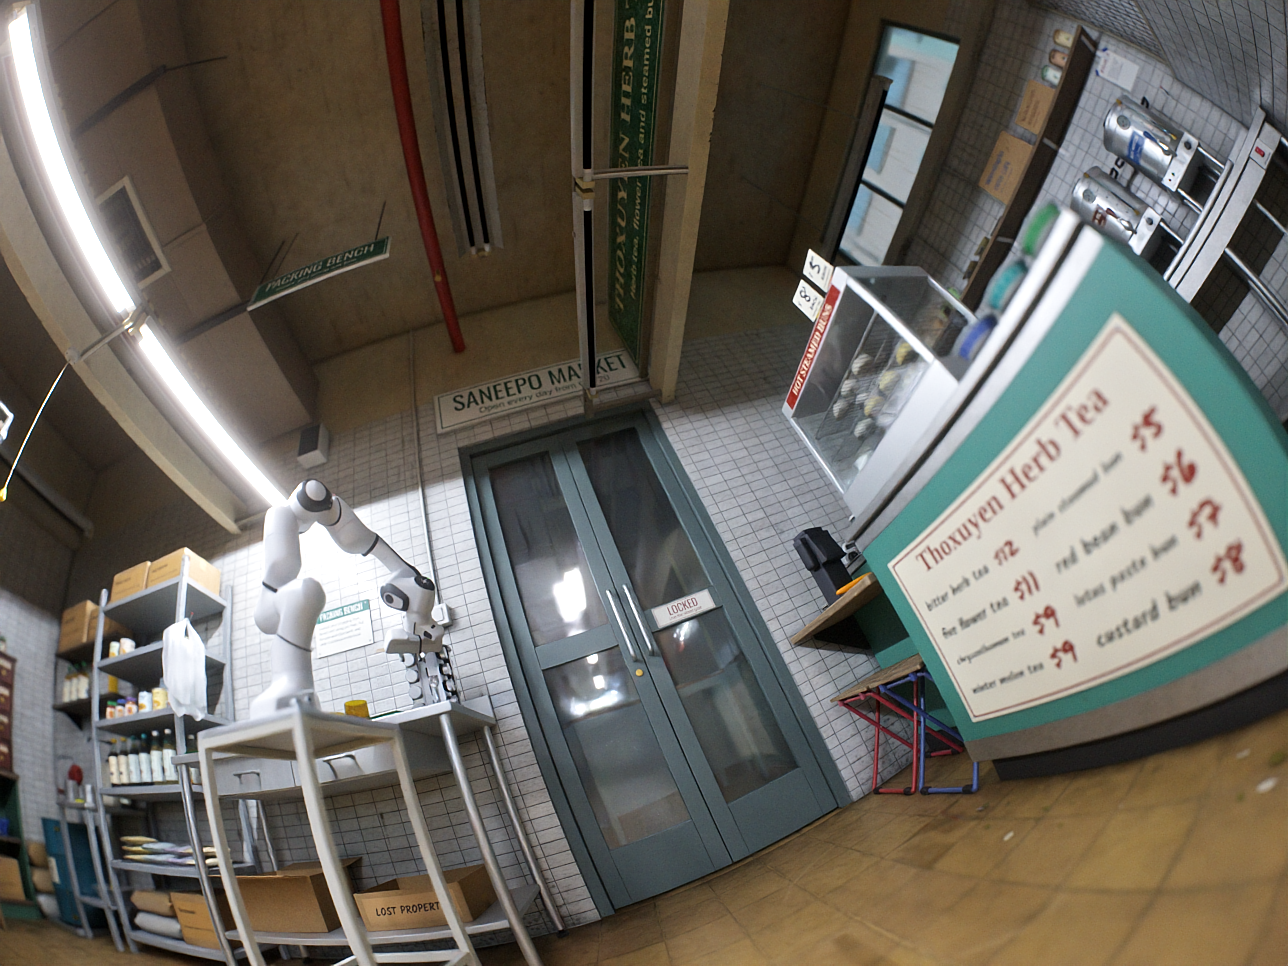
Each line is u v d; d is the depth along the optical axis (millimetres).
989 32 1013
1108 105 746
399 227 2106
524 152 2053
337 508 1168
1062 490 591
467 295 2697
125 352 958
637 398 2329
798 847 1221
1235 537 273
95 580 1463
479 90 1295
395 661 1600
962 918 429
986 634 826
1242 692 249
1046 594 657
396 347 2620
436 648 1365
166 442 1267
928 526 957
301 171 1536
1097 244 390
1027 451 648
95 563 1520
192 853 746
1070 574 598
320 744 858
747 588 1914
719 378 2584
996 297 614
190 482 1422
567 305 2907
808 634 1631
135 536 1688
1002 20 903
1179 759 337
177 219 942
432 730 1241
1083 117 897
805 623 1816
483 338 2680
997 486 735
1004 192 1392
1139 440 425
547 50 1577
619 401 2305
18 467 763
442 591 1785
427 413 2314
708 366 2635
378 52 1229
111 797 759
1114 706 501
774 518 2089
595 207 2314
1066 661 616
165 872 614
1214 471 302
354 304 2354
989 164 1386
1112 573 508
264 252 1762
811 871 976
